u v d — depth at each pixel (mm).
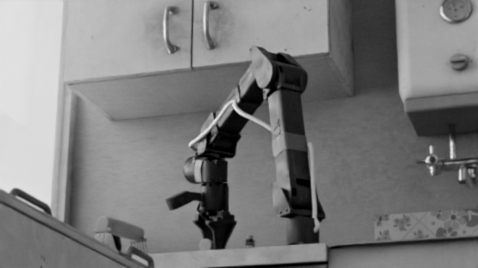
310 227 2040
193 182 2444
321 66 2440
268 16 2442
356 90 2622
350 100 2618
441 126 2460
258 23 2443
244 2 2470
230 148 2393
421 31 2413
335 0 2491
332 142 2598
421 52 2397
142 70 2491
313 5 2418
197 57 2461
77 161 2779
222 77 2504
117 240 2387
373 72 2623
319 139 2610
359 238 2507
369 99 2605
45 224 1489
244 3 2469
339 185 2560
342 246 1997
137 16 2540
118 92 2596
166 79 2517
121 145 2757
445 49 2384
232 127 2352
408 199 2502
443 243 1943
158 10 2528
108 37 2544
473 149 2495
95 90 2584
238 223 2603
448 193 2480
